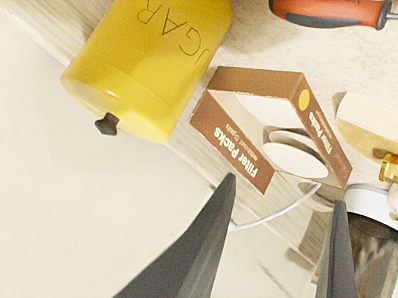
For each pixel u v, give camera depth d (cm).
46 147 39.3
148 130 29.1
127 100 25.7
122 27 27.0
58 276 43.1
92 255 45.8
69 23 35.2
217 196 12.0
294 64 34.6
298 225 76.2
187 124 48.4
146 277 10.0
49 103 38.7
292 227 74.5
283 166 49.8
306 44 31.3
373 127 33.3
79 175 42.6
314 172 46.7
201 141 50.9
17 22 32.4
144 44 26.7
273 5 25.5
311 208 79.5
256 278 74.8
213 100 42.1
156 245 53.2
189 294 10.8
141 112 26.2
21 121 37.1
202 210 11.6
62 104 39.7
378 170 46.8
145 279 10.0
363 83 32.4
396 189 44.6
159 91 27.0
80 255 44.6
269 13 30.0
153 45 26.9
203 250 11.0
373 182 51.0
